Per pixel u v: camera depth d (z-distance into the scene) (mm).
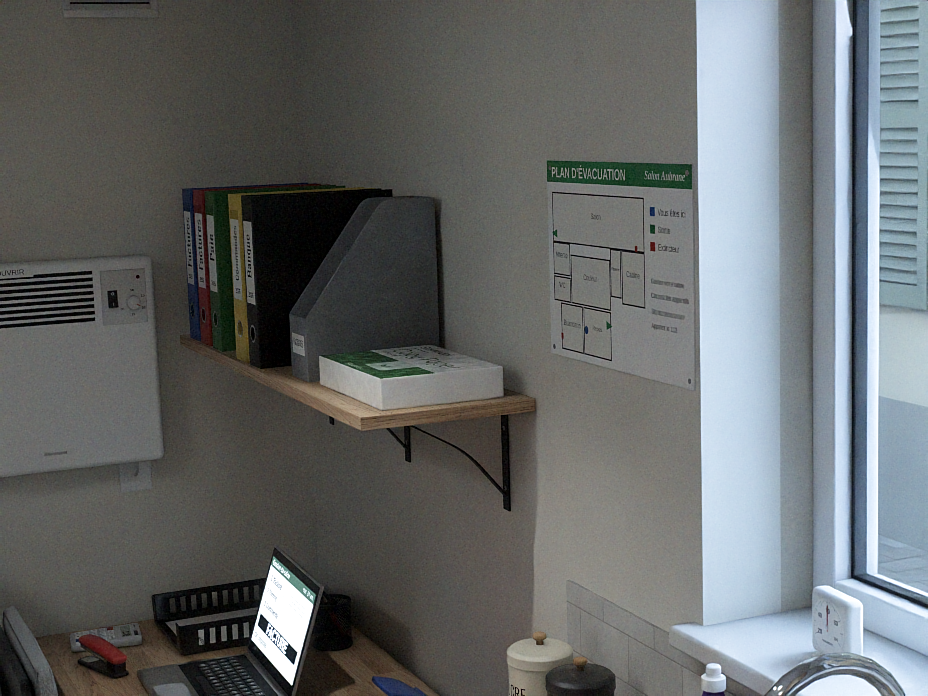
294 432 3666
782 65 2114
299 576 3083
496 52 2606
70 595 3502
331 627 3433
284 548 3690
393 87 3032
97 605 3529
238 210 3019
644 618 2318
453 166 2806
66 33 3357
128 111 3428
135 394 3421
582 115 2357
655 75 2158
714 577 2168
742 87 2093
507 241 2631
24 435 3337
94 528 3506
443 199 2860
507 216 2622
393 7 2997
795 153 2139
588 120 2341
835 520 2174
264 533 3666
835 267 2124
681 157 2116
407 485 3150
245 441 3621
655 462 2250
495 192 2657
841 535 2181
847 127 2105
